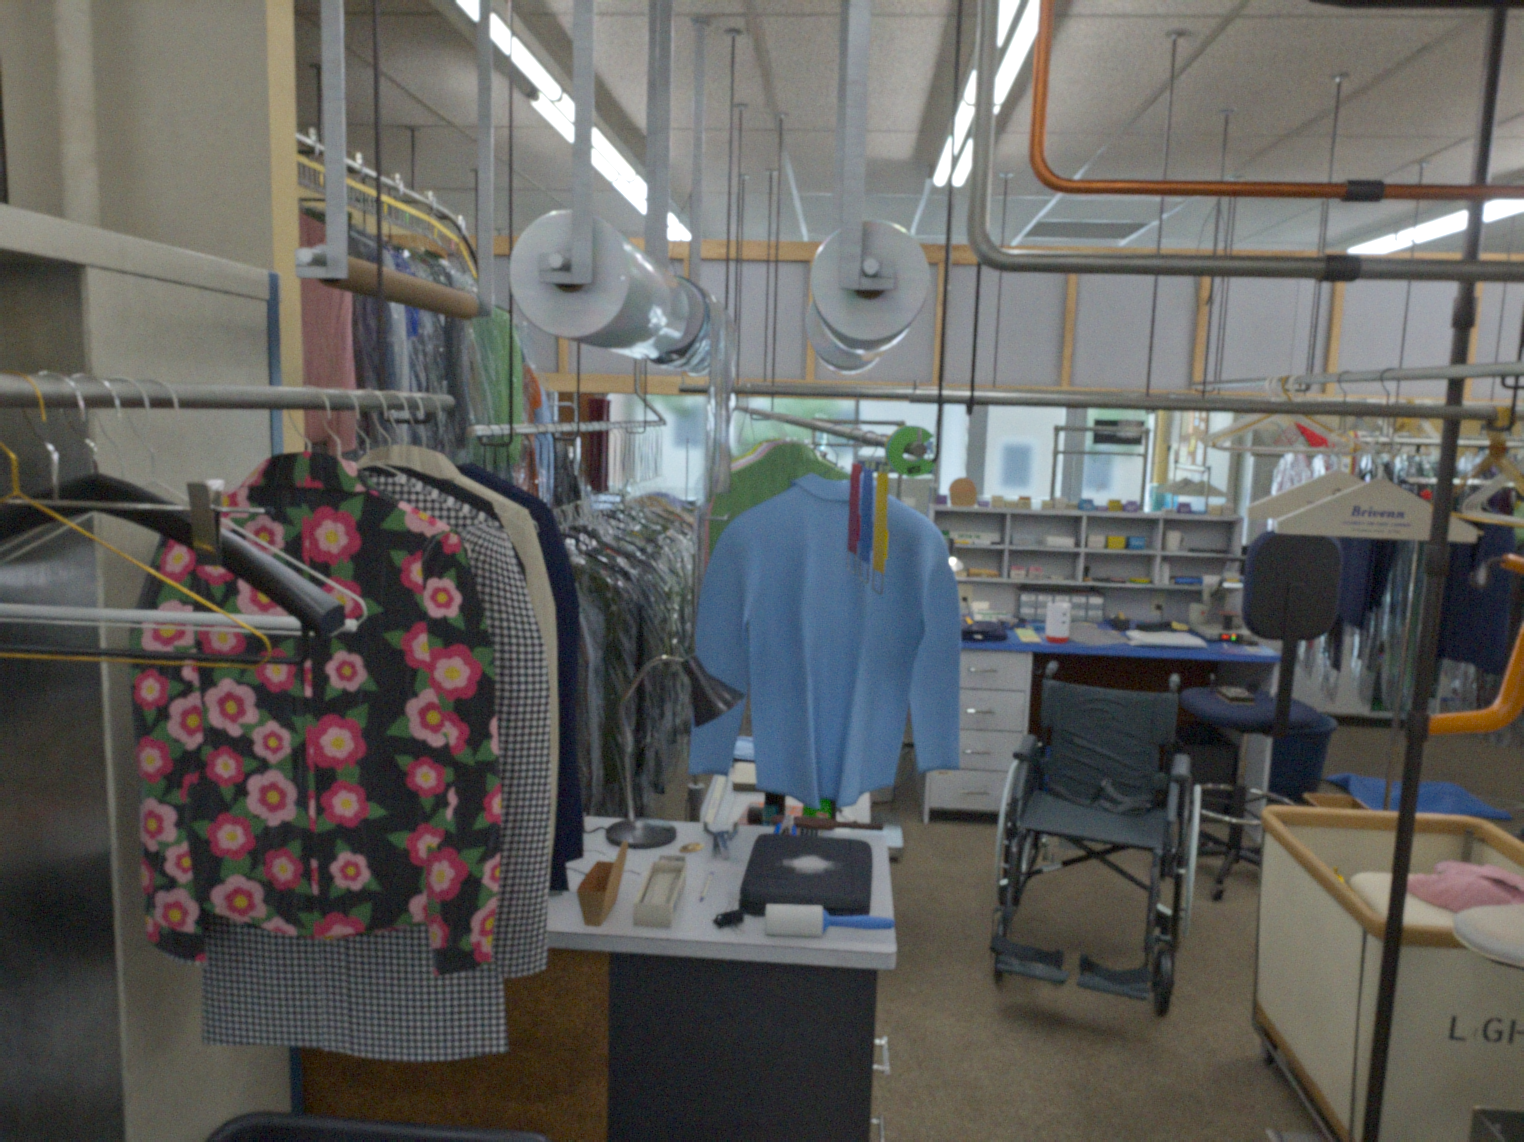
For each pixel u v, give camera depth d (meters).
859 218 1.619
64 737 1.533
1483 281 2.034
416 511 1.380
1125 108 3.757
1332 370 5.309
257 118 2.078
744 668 2.620
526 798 1.508
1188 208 5.458
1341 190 1.906
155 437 1.598
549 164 4.888
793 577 2.604
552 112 3.679
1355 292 5.289
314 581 1.390
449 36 3.225
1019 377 5.465
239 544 0.980
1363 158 4.348
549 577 1.755
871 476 2.255
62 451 1.478
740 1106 2.088
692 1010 2.070
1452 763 6.394
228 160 2.093
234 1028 1.574
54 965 1.582
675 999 2.070
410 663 1.401
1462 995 2.532
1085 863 4.786
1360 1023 2.616
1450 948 2.519
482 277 2.371
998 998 3.649
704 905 2.182
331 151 1.666
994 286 5.416
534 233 1.705
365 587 1.388
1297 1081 3.235
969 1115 3.032
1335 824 3.262
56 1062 1.603
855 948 2.025
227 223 2.110
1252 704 4.471
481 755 1.416
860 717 2.638
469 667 1.398
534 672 1.481
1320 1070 2.851
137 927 1.602
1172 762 3.886
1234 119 3.850
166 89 2.085
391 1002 1.545
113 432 1.506
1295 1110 3.097
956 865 4.724
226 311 1.766
